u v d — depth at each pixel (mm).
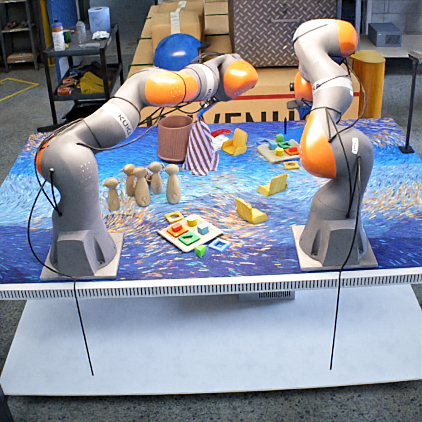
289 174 2659
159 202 2495
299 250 2138
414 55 2577
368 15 6878
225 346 2624
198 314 2814
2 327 3114
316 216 2053
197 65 2226
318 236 2070
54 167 1902
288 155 2780
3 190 2641
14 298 2052
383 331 2652
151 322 2777
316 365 2499
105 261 2099
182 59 3101
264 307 2837
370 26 6550
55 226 2042
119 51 5208
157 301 2906
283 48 3283
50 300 2935
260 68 3372
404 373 2425
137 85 2103
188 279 2054
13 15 6879
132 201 2511
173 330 2726
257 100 3172
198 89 2180
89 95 4613
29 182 2695
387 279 2032
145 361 2562
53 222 2047
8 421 2444
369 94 4217
